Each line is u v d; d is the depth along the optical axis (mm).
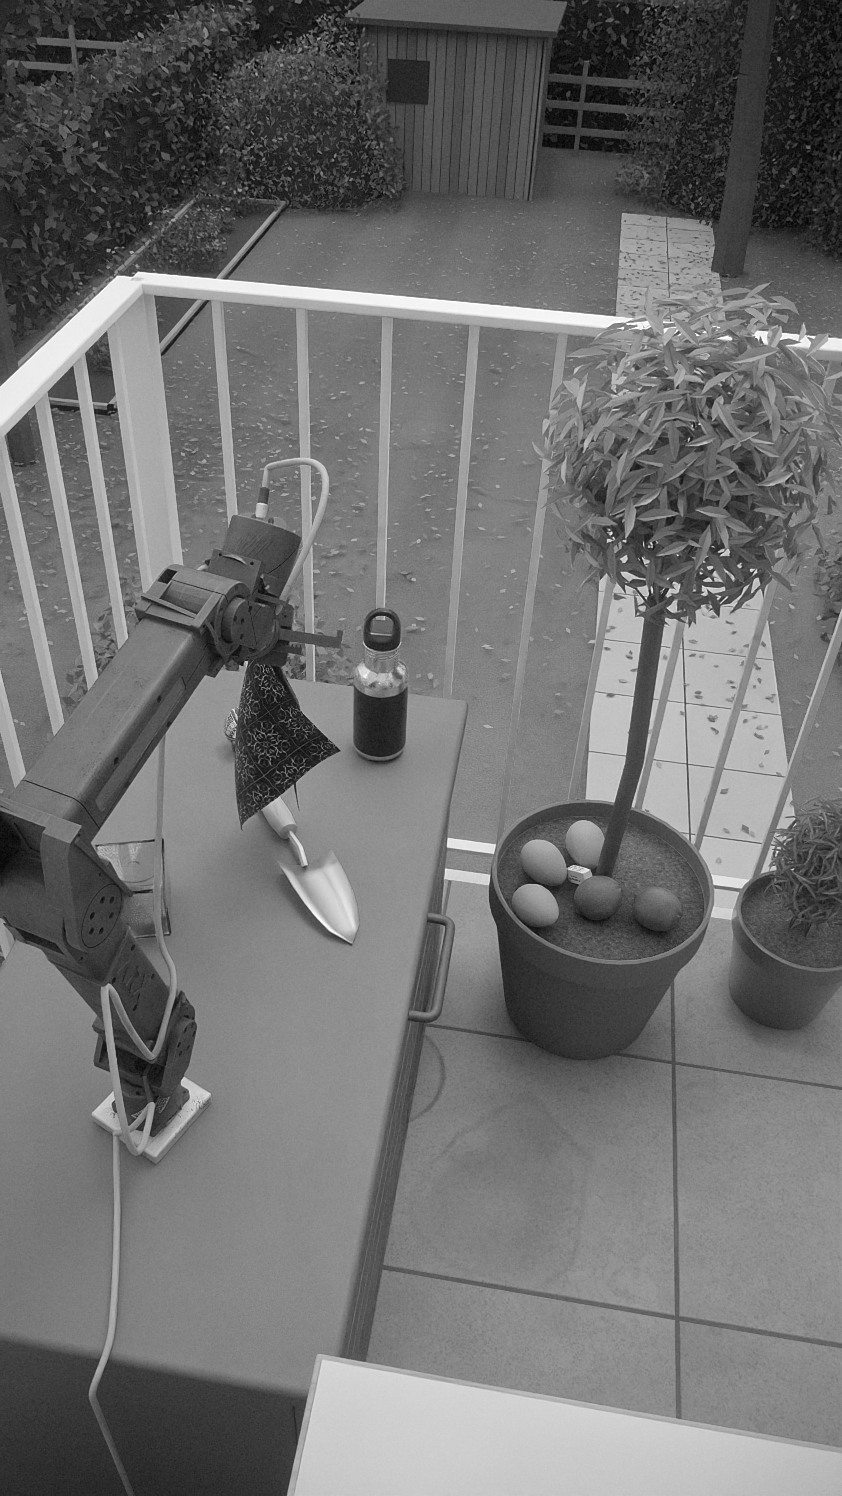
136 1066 1068
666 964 1597
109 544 1475
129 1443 1101
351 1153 1089
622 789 1573
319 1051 1174
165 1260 1005
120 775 822
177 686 863
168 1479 1157
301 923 1301
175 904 1315
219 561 947
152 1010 986
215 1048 1172
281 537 954
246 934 1286
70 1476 1207
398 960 1266
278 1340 957
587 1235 1586
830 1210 1626
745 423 1153
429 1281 1530
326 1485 646
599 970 1580
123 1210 1038
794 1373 1457
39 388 1188
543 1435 670
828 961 1764
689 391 1130
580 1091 1759
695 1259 1565
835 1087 1781
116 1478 1184
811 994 1765
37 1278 988
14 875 811
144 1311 971
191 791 1458
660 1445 668
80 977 898
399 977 1249
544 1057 1803
